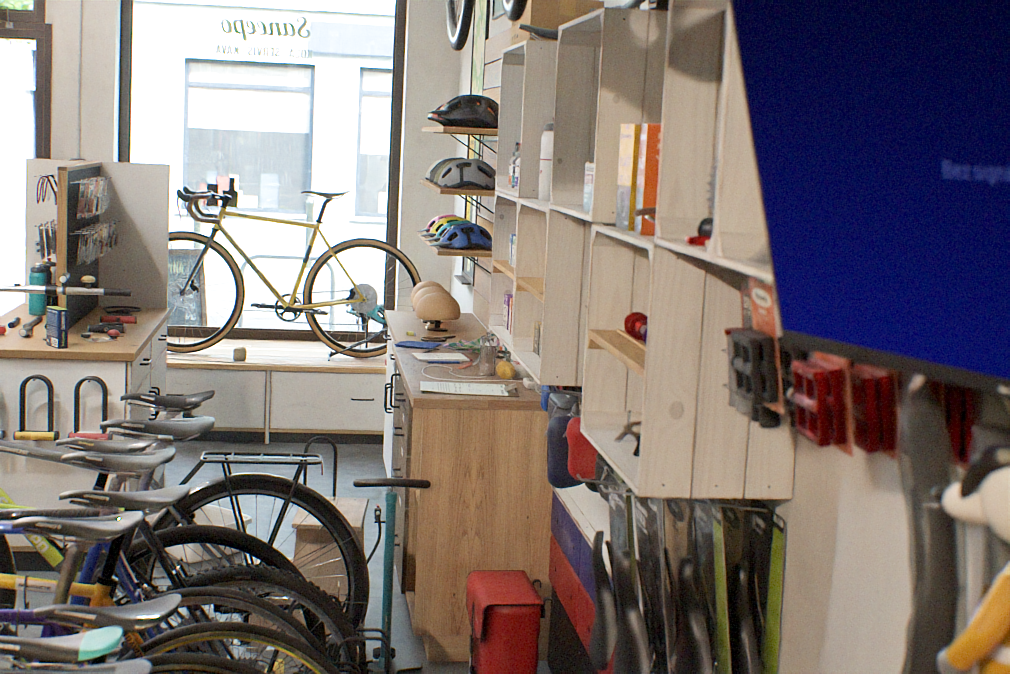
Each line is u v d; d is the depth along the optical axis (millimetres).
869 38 1394
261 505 6791
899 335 1485
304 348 8708
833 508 2360
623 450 2840
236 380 8023
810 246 1572
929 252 1409
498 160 4597
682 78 2415
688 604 2641
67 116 8451
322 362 8224
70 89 8432
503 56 4530
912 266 1437
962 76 1302
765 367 2092
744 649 2639
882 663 2139
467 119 6156
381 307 8692
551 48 4045
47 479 5555
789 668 2545
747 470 2539
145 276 6853
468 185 6201
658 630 2621
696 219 2449
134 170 6779
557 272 3586
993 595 1316
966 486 1371
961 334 1403
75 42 8399
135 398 4315
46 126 8432
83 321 6296
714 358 2503
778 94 1543
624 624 2629
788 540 2573
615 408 3059
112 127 8493
